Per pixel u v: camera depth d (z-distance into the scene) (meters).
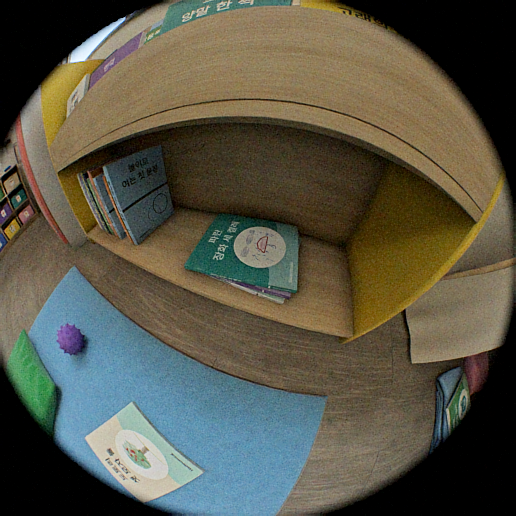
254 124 0.290
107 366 0.207
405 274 0.161
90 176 0.250
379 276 0.232
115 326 0.280
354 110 0.056
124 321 0.295
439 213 0.099
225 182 0.432
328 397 0.215
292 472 0.091
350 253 0.397
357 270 0.331
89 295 0.320
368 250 0.297
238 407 0.205
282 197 0.410
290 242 0.388
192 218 0.498
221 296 0.312
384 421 0.134
